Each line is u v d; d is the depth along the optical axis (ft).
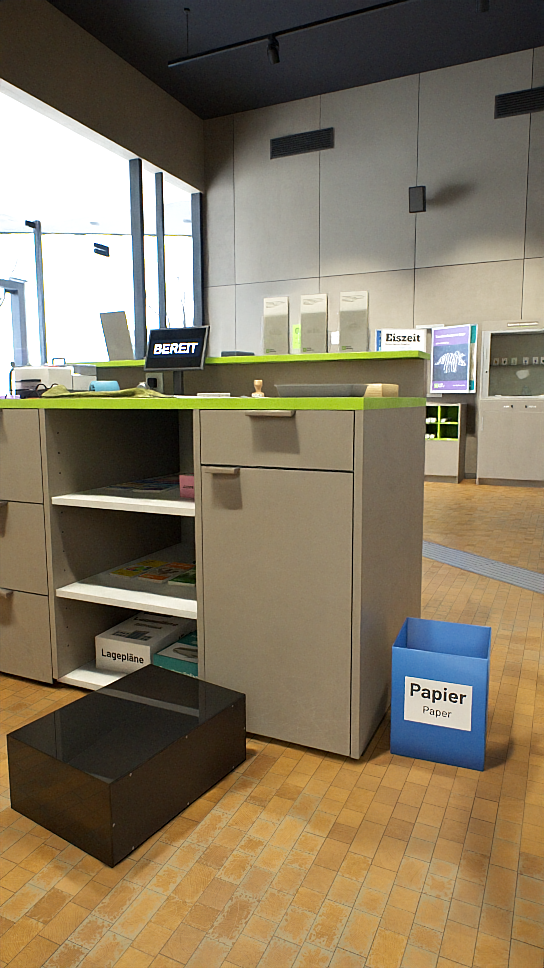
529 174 22.057
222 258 27.437
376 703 5.746
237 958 3.490
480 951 3.528
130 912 3.805
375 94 23.923
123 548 7.559
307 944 3.578
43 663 6.726
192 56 19.388
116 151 22.742
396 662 5.370
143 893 3.951
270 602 5.469
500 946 3.560
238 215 26.880
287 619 5.418
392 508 5.930
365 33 20.640
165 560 7.730
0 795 4.934
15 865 4.192
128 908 3.835
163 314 25.512
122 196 27.795
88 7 19.218
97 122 21.136
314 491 5.172
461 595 9.887
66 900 3.898
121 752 4.448
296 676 5.447
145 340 24.288
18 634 6.834
